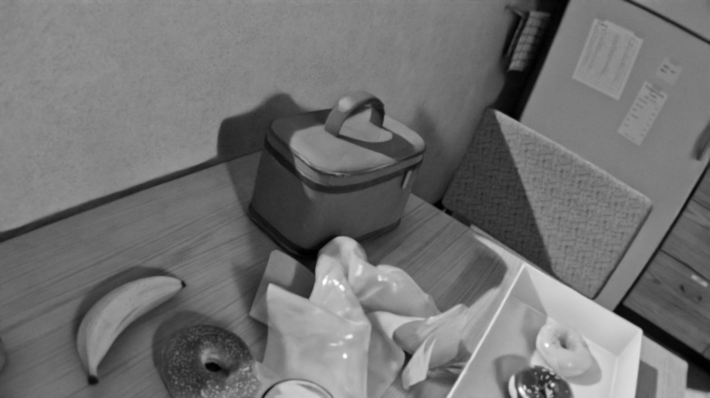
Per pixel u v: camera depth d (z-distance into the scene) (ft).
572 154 3.340
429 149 5.903
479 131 3.675
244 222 2.264
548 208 3.459
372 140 2.176
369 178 2.021
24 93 1.687
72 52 1.784
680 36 4.742
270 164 2.068
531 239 3.558
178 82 2.354
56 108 1.850
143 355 1.517
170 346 1.479
